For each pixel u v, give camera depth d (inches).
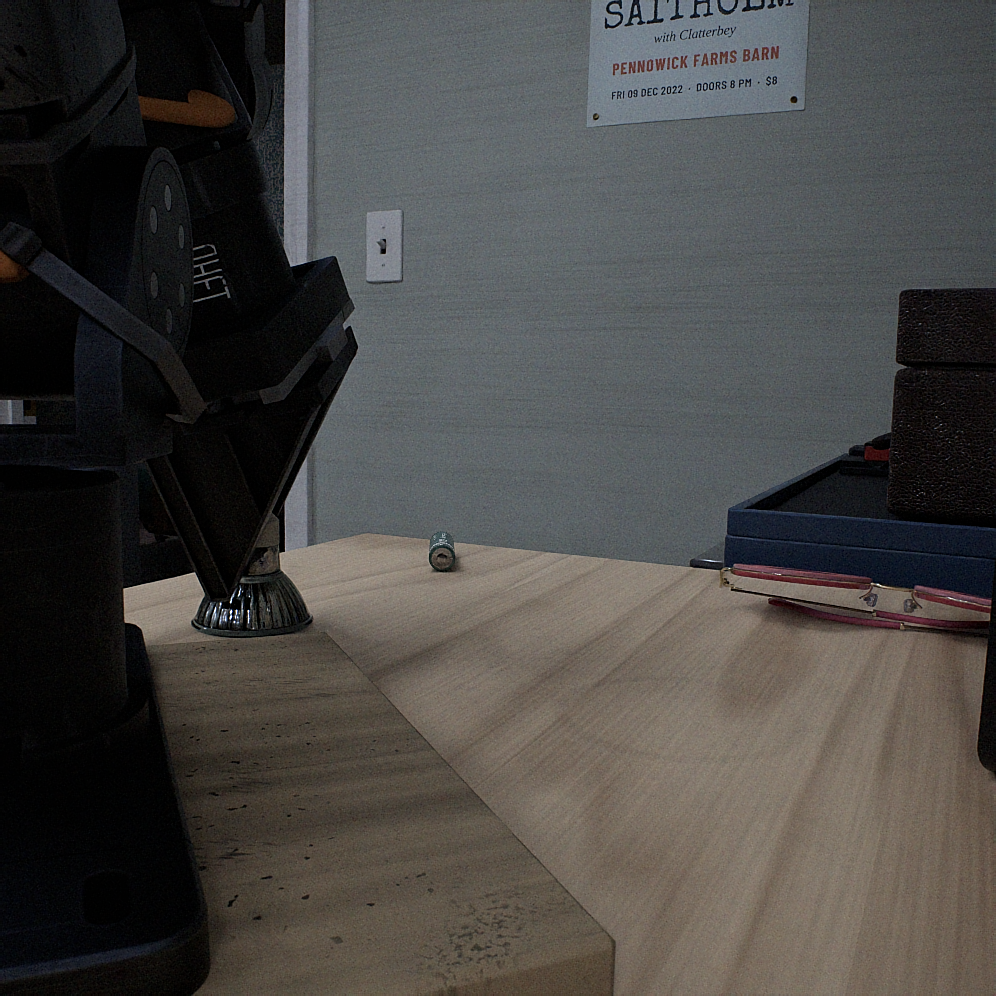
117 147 7.68
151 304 7.68
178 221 8.48
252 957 5.54
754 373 50.31
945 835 8.49
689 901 7.37
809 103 47.61
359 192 60.38
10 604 6.80
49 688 7.07
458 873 6.59
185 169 11.54
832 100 47.09
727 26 48.99
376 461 61.84
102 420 6.97
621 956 6.63
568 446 55.60
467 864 6.72
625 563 21.67
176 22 11.24
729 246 50.21
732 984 6.31
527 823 8.68
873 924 7.04
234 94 11.57
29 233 6.56
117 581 7.82
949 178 45.05
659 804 9.12
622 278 53.08
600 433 54.62
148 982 4.96
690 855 8.11
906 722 11.47
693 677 13.20
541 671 13.36
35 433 6.99
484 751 10.39
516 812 8.90
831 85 47.03
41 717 7.04
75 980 4.80
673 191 51.27
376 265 60.11
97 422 6.97
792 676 13.30
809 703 12.15
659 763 10.14
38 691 7.01
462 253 57.48
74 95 6.57
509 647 14.56
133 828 6.29
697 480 52.31
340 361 13.54
